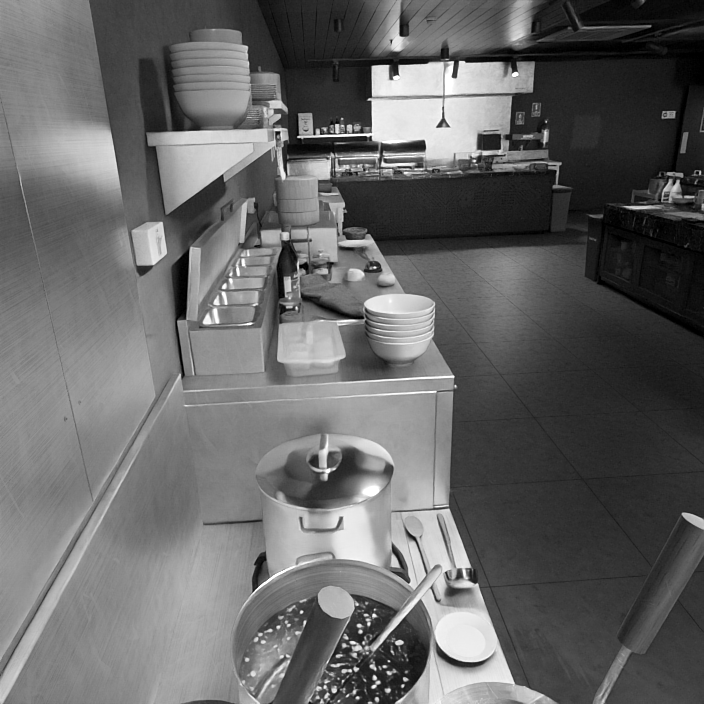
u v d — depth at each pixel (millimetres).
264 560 1388
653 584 420
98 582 848
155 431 1171
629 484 2533
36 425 732
